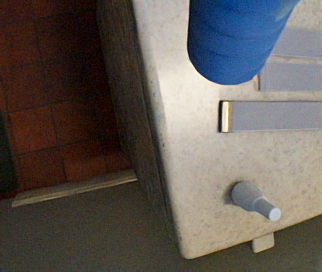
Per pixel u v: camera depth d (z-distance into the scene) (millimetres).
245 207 378
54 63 1175
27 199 1071
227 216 414
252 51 51
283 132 427
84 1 1190
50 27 1167
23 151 1159
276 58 422
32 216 937
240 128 406
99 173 1219
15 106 1150
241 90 412
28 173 1165
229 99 409
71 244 720
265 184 424
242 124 406
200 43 55
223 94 407
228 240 415
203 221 407
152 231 725
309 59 433
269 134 423
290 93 427
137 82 477
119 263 609
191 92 399
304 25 430
